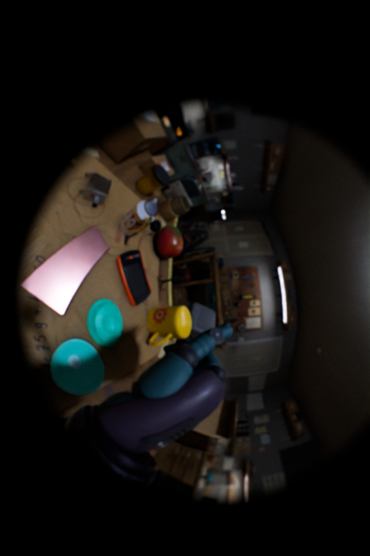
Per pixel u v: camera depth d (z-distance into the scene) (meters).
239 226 2.059
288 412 0.636
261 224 1.953
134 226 0.123
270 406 1.104
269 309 1.863
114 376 0.079
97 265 0.079
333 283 0.640
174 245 0.257
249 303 1.912
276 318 1.829
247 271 1.881
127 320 0.163
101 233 0.065
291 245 1.531
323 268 0.796
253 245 1.964
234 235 2.071
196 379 0.052
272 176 0.563
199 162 0.463
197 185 0.220
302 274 1.414
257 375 1.837
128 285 0.160
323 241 0.615
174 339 0.347
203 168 0.582
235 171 0.703
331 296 0.707
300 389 0.963
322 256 0.747
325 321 0.834
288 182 0.494
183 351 0.064
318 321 1.013
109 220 0.069
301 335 1.519
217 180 0.975
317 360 0.834
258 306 1.880
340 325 0.506
